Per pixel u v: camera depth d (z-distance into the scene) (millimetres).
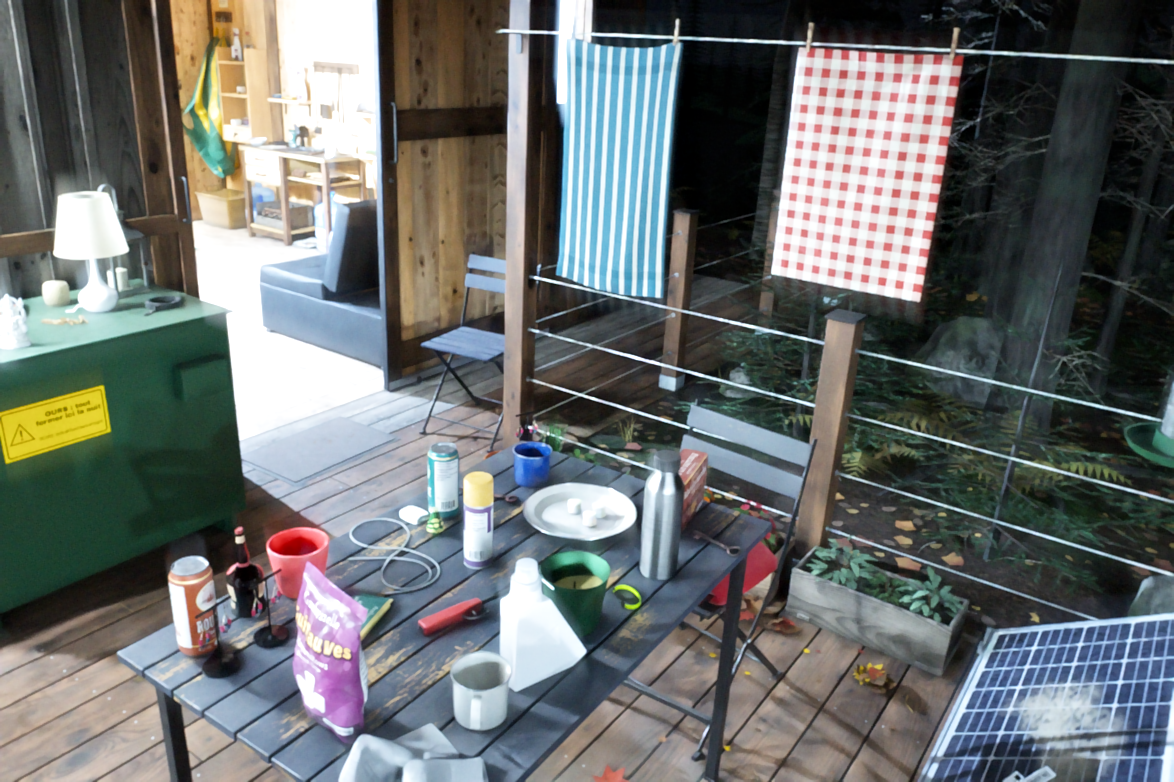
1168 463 1278
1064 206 3610
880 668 2600
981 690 2382
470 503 1694
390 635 1536
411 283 4495
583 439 4114
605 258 3071
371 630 1545
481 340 4006
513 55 3198
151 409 2800
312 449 3853
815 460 2930
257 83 7627
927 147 2376
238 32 7679
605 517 1955
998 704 2285
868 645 2740
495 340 4011
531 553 1807
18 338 2496
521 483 2073
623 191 2961
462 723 1333
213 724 1331
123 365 2688
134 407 2751
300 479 3588
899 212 2463
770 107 8936
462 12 4324
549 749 1307
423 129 4281
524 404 3661
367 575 1707
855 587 2753
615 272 3057
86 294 2805
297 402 4349
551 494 2015
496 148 4765
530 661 1411
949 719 2299
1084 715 2098
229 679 1410
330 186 7061
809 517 2999
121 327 2711
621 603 1649
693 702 2474
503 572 1737
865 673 2594
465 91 4473
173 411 2865
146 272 3070
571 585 1580
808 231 2630
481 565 1741
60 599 2767
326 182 7015
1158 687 2089
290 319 5169
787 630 2796
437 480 1872
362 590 1657
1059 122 3568
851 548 3303
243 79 7918
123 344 2672
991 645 2596
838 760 2292
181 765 1546
